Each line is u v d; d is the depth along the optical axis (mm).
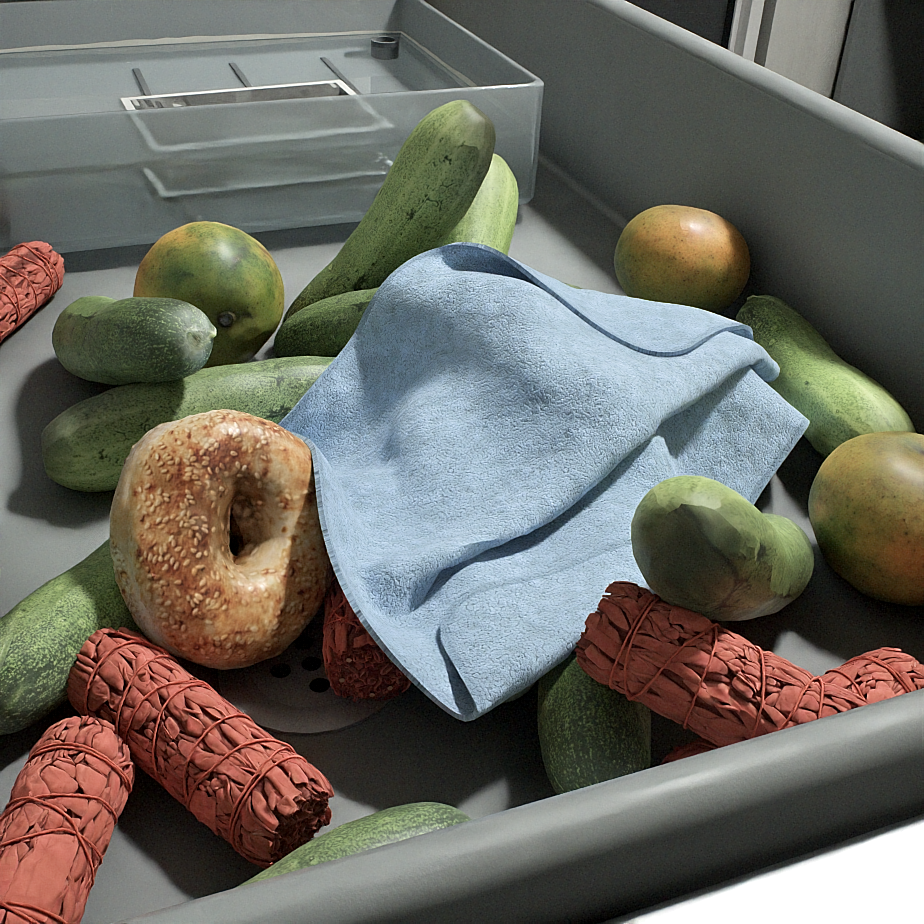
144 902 351
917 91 2470
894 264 571
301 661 440
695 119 717
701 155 717
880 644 464
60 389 602
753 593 371
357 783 394
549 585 418
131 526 407
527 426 475
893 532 446
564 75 875
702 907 224
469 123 560
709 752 237
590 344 498
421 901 204
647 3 2251
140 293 585
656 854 223
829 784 233
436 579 429
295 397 542
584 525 450
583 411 466
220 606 405
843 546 463
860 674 401
